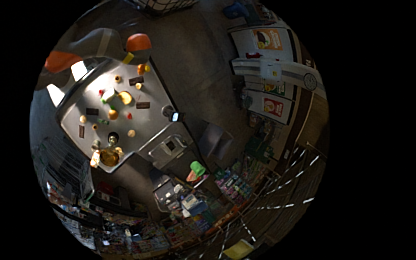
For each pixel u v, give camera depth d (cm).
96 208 84.3
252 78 223.5
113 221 113.6
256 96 255.5
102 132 72.0
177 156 127.7
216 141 187.3
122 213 124.7
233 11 95.8
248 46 152.6
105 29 14.4
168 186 167.4
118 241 144.8
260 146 433.2
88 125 62.3
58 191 36.4
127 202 169.3
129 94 71.0
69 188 58.0
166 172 129.0
